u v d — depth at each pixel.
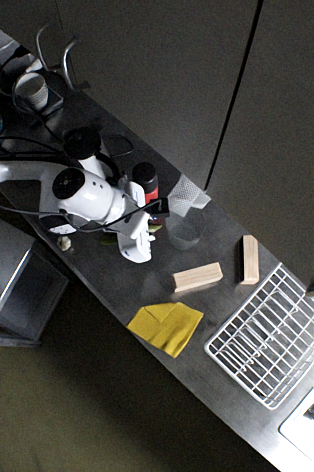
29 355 1.877
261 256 1.130
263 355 1.025
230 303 1.081
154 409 1.783
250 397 0.982
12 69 1.270
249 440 0.935
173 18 0.353
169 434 1.734
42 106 1.303
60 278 1.876
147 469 1.664
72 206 0.666
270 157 0.418
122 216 0.746
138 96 0.561
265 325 1.056
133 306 1.080
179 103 0.486
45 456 1.679
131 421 1.760
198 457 1.685
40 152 0.719
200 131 0.500
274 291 1.092
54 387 1.819
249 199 0.533
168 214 0.792
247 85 0.354
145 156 1.253
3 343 1.373
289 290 1.092
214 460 1.676
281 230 0.522
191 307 1.078
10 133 1.296
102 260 1.128
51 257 1.501
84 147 1.010
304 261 0.530
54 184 0.666
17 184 1.220
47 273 1.885
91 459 1.681
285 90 0.316
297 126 0.341
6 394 1.796
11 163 0.709
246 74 0.342
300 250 0.517
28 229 2.128
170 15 0.352
